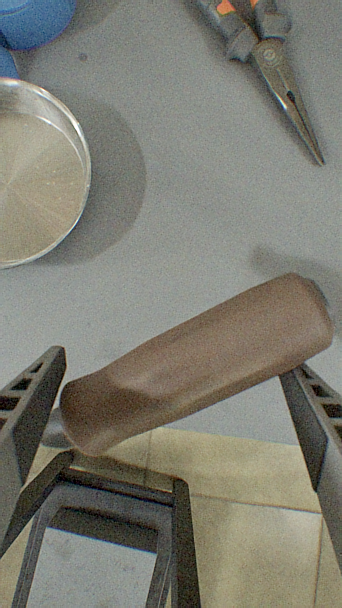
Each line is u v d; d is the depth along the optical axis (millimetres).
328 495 113
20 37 357
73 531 828
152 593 909
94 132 371
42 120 359
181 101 373
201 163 369
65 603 810
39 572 814
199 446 1078
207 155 370
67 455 1040
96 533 841
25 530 1062
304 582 1056
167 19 378
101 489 930
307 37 378
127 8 379
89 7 379
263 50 360
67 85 374
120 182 368
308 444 127
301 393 135
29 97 341
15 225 352
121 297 361
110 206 366
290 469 1076
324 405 129
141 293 361
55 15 357
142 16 378
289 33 378
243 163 369
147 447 1080
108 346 358
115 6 379
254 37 356
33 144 357
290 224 366
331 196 368
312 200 367
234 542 1062
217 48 377
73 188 355
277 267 363
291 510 1069
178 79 374
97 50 376
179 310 360
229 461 1076
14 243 351
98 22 378
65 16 369
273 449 1079
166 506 923
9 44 365
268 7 357
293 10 380
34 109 352
